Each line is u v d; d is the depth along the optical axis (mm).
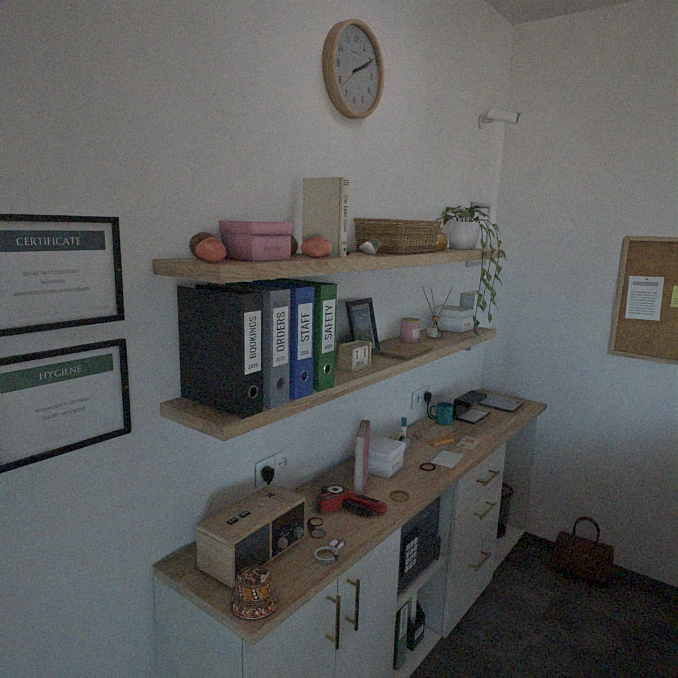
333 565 1506
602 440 2850
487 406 2873
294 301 1421
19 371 1131
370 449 2043
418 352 2029
